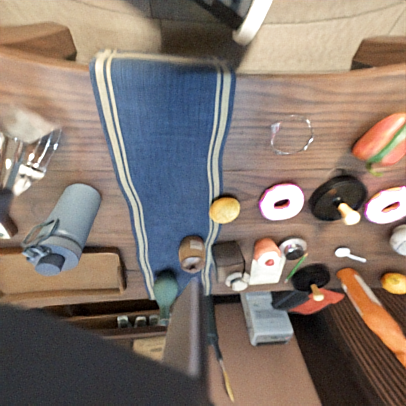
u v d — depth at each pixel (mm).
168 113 426
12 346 51
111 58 394
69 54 904
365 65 1108
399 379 1494
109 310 2162
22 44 675
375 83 430
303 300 1491
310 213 633
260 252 650
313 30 1001
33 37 725
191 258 592
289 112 446
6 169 343
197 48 994
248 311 2049
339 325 1650
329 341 1653
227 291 872
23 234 593
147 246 663
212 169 511
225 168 514
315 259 780
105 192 530
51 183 503
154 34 954
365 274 868
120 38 956
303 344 2003
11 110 342
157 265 727
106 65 379
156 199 554
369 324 719
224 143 473
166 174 510
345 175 557
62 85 387
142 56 418
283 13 956
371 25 1028
